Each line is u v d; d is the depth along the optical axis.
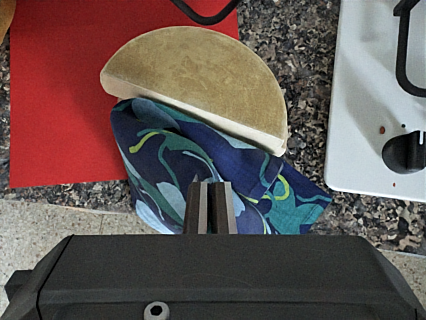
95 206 0.362
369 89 0.370
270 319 0.089
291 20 0.389
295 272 0.099
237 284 0.095
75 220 1.251
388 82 0.371
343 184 0.356
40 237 1.244
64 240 0.111
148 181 0.249
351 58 0.375
